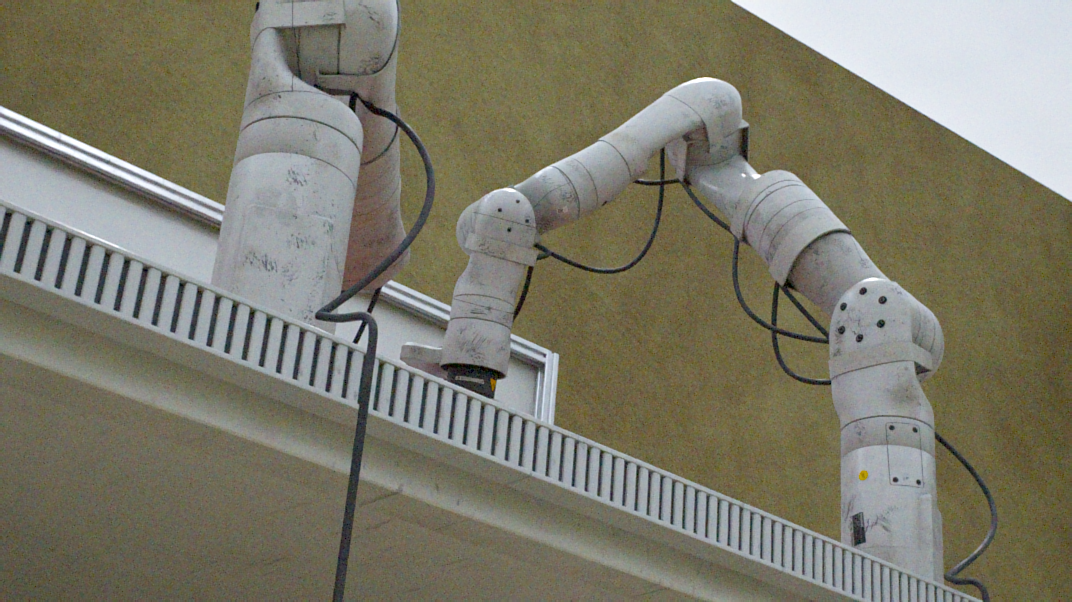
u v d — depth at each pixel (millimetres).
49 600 1588
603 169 1847
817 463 3871
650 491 1201
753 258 3965
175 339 960
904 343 1587
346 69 1227
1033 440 4466
